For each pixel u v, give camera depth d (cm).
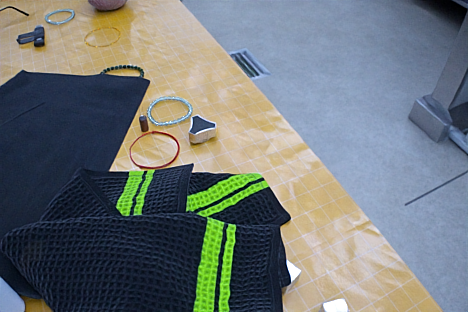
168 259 32.7
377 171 159.3
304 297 34.2
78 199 38.7
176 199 37.6
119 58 60.0
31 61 59.7
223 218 39.3
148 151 46.3
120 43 63.2
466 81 156.0
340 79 203.5
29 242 33.1
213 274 33.8
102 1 68.1
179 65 58.7
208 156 45.9
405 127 178.6
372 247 37.7
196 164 45.0
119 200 39.4
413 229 139.6
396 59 219.6
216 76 56.8
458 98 163.2
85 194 39.1
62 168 44.0
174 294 30.8
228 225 37.0
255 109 51.8
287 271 33.0
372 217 143.4
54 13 71.4
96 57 60.3
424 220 142.4
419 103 173.8
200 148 46.7
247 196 40.6
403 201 148.6
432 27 250.8
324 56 218.6
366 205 147.3
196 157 45.7
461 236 137.2
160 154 46.0
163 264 32.1
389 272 35.8
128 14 70.4
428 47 231.4
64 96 53.2
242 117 50.7
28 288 33.7
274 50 221.5
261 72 209.7
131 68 57.8
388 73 209.1
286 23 244.6
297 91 195.2
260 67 209.5
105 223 34.3
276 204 40.7
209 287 32.8
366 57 219.6
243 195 40.7
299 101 189.8
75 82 55.5
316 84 199.8
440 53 227.2
